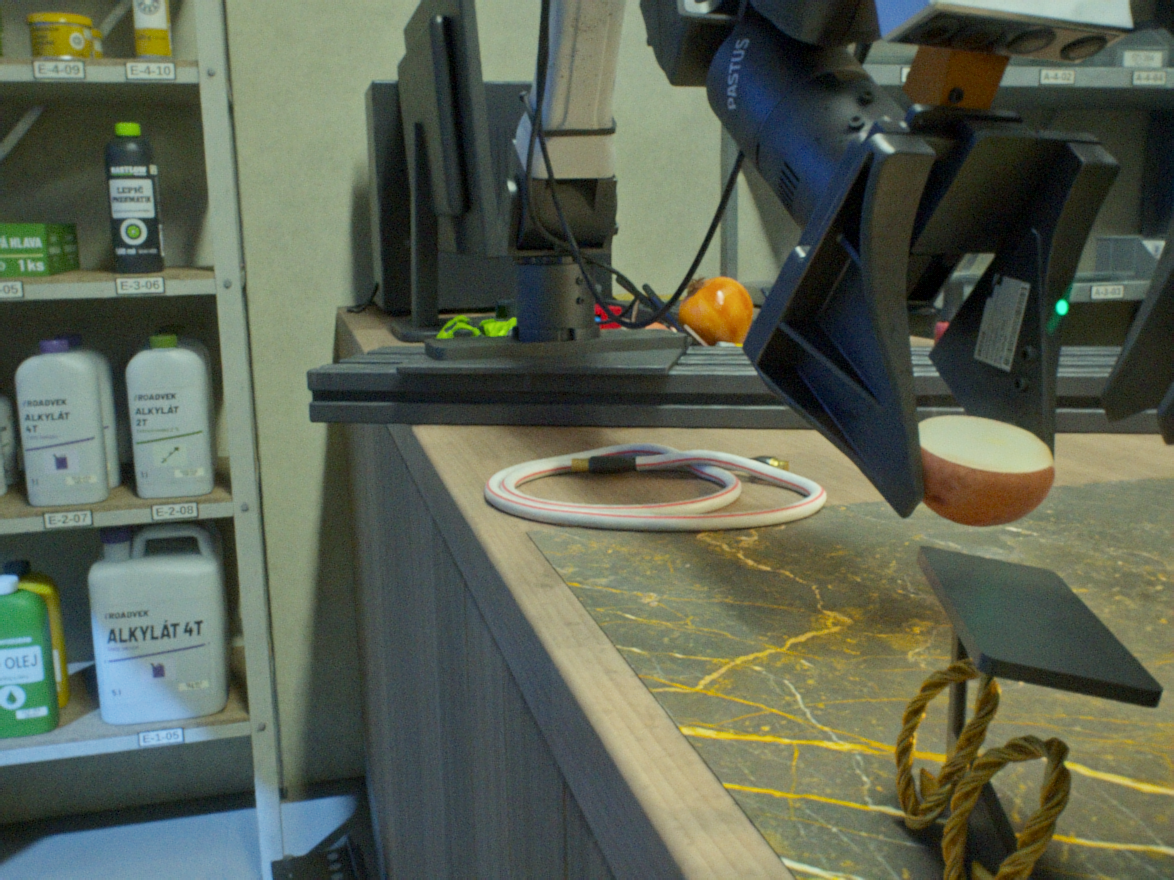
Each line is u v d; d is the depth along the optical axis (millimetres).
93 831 2072
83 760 2120
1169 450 713
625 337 892
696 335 1118
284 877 1647
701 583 469
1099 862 264
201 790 2186
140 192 1669
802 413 411
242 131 1995
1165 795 293
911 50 2276
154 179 1688
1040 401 412
